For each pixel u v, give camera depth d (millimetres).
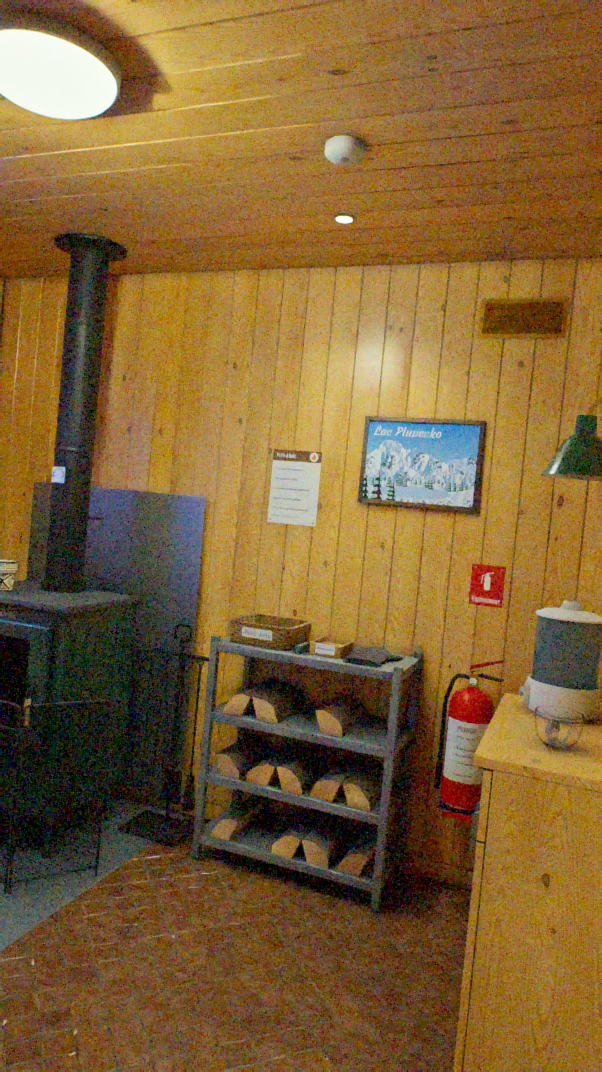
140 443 3214
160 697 3131
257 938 2270
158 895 2461
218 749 3070
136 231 2703
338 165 2045
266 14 1445
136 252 2938
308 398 2930
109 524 3229
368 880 2489
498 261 2665
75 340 2852
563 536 2580
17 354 3466
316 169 2081
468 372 2702
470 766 2520
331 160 1946
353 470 2861
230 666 3051
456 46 1488
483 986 1639
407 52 1521
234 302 3051
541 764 1626
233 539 3048
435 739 2740
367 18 1429
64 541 2877
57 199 2470
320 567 2908
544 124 1743
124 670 2942
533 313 2615
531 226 2336
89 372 2876
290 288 2960
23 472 3448
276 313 2982
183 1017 1893
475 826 2026
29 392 3437
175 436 3150
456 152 1914
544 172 1977
